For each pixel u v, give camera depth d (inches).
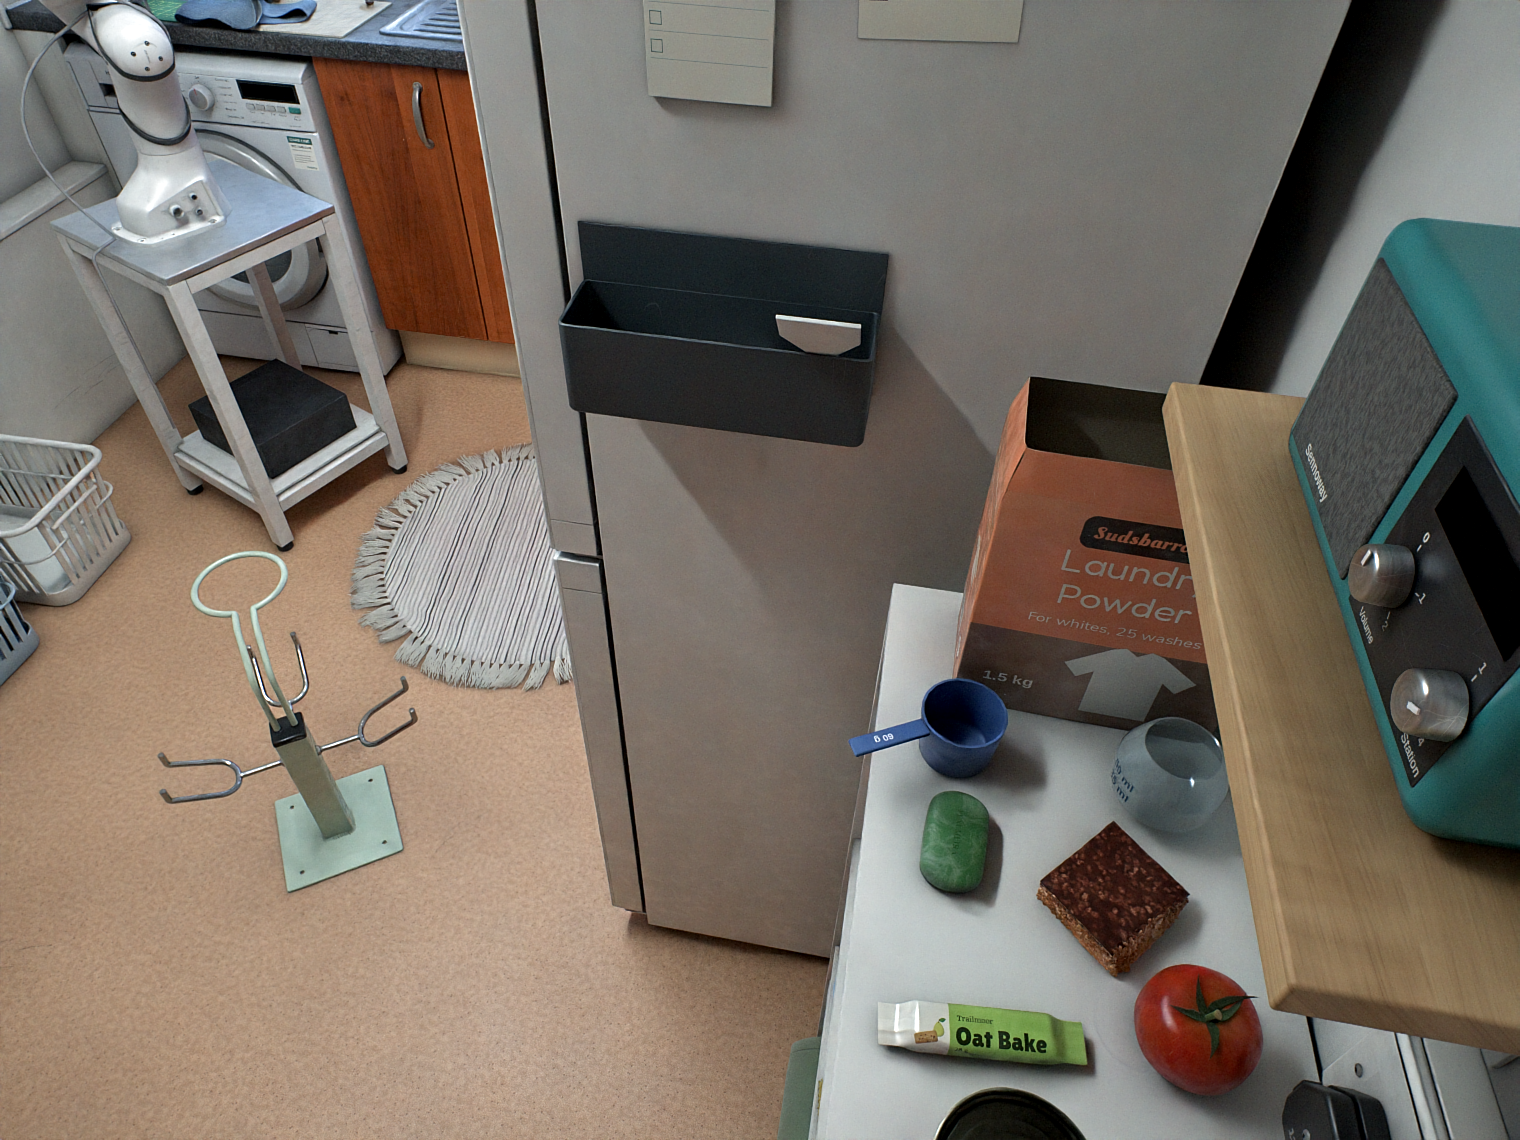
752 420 31.86
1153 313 30.13
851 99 27.41
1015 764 28.08
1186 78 25.57
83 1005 63.00
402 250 101.49
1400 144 25.43
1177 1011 21.35
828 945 63.41
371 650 84.19
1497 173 20.91
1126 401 25.57
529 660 83.58
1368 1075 18.41
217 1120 58.54
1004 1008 23.25
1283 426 20.62
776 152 28.80
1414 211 24.21
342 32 87.83
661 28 26.80
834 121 27.90
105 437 103.70
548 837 72.15
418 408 108.58
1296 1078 22.31
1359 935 12.80
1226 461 19.74
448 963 65.46
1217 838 26.57
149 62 68.26
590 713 50.35
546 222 31.75
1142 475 22.99
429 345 112.27
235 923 67.03
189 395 109.26
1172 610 25.36
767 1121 59.21
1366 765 14.67
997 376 32.60
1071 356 31.62
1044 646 27.26
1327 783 14.43
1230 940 24.56
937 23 25.70
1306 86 25.21
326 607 87.54
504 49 28.23
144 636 84.68
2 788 73.93
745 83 27.39
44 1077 59.97
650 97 28.36
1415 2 25.74
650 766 52.65
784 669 45.04
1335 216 28.79
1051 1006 23.31
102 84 93.31
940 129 27.54
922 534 37.94
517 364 111.89
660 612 43.86
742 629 43.65
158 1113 58.73
